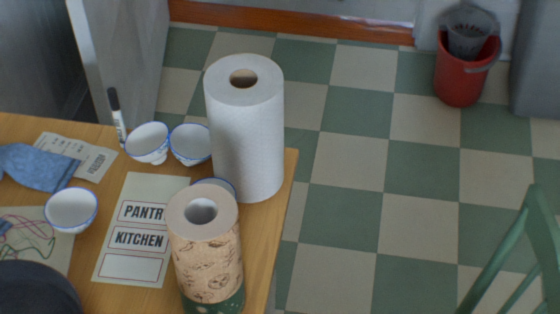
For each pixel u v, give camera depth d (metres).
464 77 2.378
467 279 2.042
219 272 1.001
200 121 2.459
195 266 0.983
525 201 1.109
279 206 1.262
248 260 1.188
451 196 2.239
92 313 1.125
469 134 2.412
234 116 1.111
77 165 1.315
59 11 2.047
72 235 1.222
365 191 2.254
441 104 2.507
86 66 1.718
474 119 2.458
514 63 2.463
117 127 1.314
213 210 0.998
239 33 2.769
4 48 1.776
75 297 1.094
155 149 1.330
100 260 1.189
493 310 1.976
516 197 2.235
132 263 1.184
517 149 2.366
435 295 2.008
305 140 2.398
